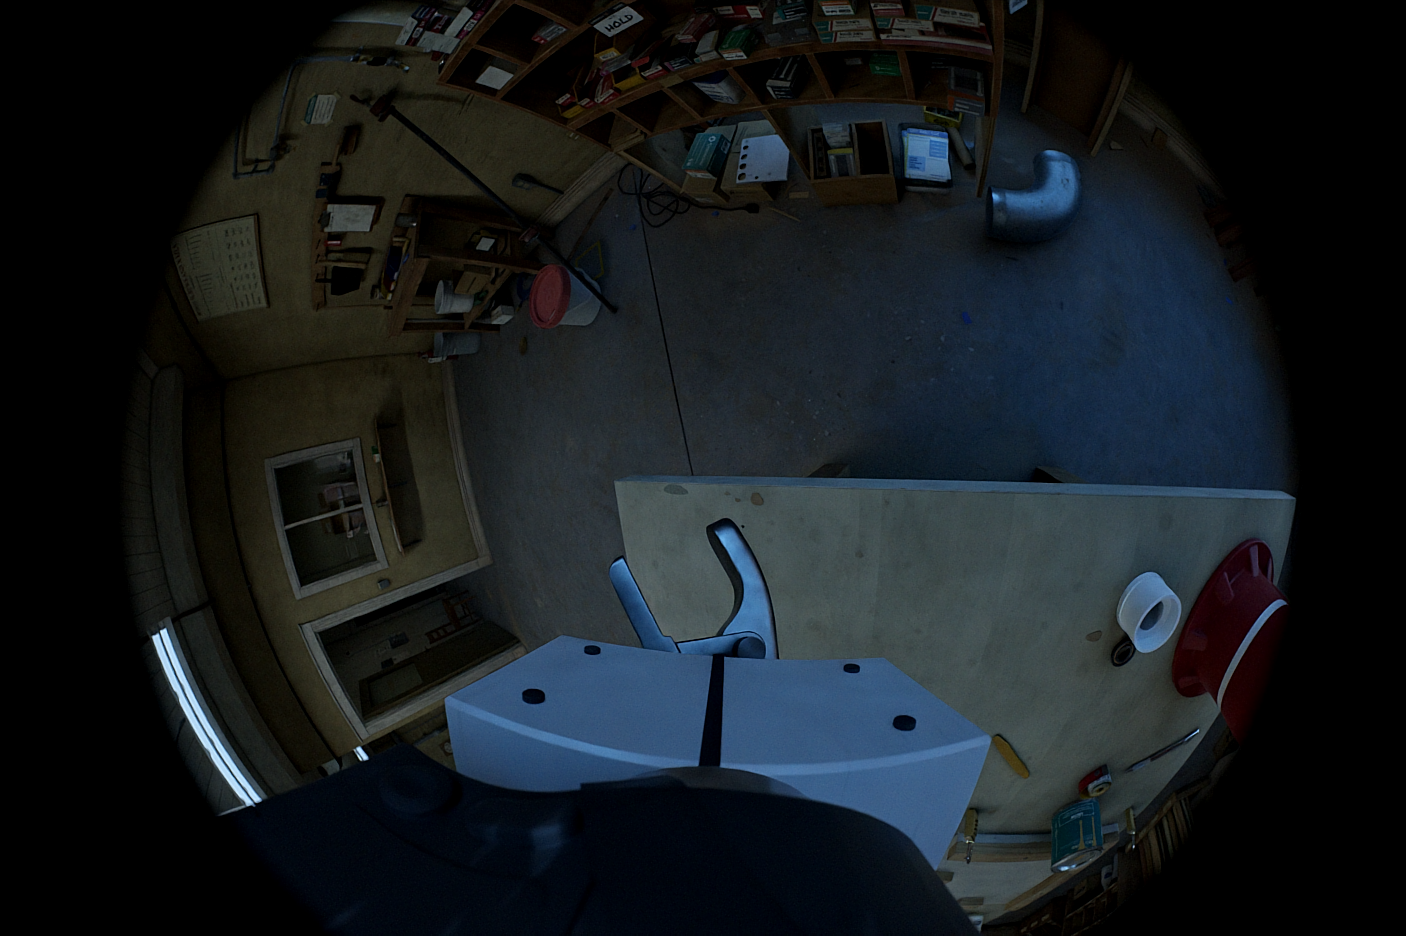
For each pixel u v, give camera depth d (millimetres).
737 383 1288
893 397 999
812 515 344
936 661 295
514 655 3169
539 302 1494
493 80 387
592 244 1535
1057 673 214
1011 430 809
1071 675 204
